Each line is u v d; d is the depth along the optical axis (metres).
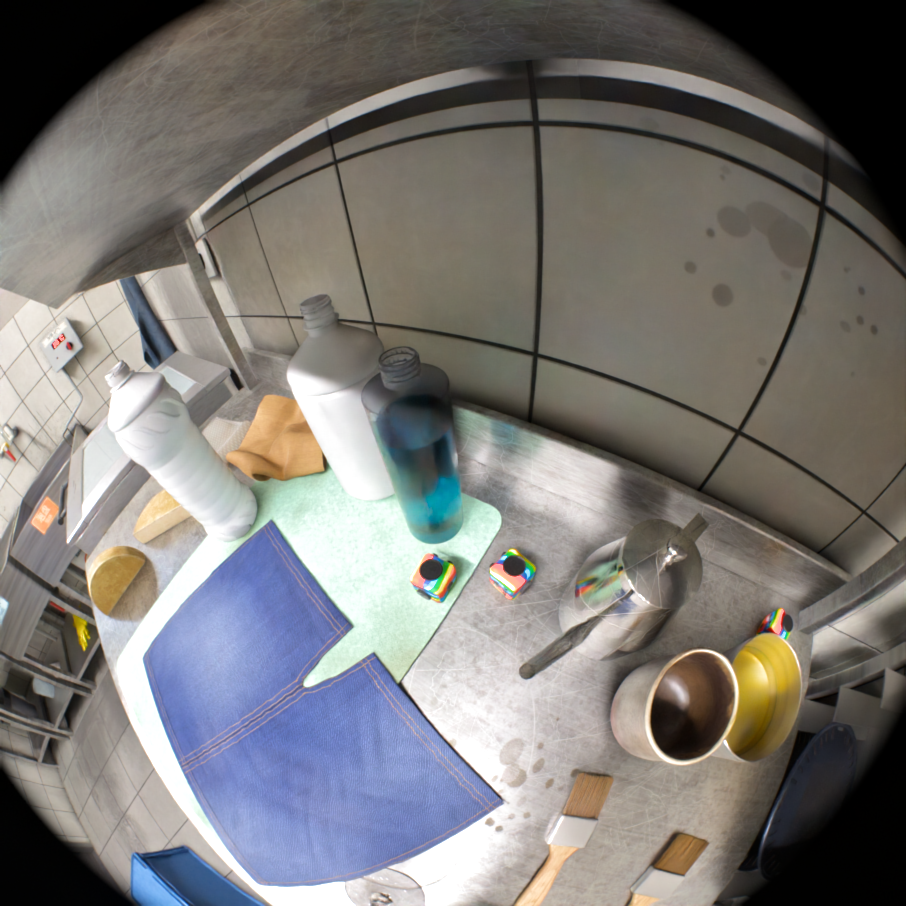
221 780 0.164
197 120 0.058
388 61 0.065
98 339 0.892
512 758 0.190
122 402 0.186
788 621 0.160
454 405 0.344
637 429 0.254
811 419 0.123
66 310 0.646
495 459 0.369
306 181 0.226
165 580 0.327
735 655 0.154
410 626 0.275
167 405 0.225
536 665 0.140
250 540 0.350
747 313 0.125
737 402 0.170
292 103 0.090
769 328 0.118
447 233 0.220
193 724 0.202
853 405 0.084
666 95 0.051
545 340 0.251
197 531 0.377
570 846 0.116
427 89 0.114
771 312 0.110
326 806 0.163
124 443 0.202
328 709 0.225
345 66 0.062
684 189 0.098
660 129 0.074
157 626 0.279
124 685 0.217
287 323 0.448
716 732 0.112
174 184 0.132
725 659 0.138
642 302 0.176
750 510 0.214
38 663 0.451
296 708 0.225
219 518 0.319
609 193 0.131
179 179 0.128
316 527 0.356
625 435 0.268
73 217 0.054
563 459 0.305
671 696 0.183
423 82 0.109
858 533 0.111
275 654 0.260
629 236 0.146
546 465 0.326
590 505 0.327
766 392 0.146
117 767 0.515
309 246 0.302
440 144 0.155
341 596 0.300
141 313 0.843
